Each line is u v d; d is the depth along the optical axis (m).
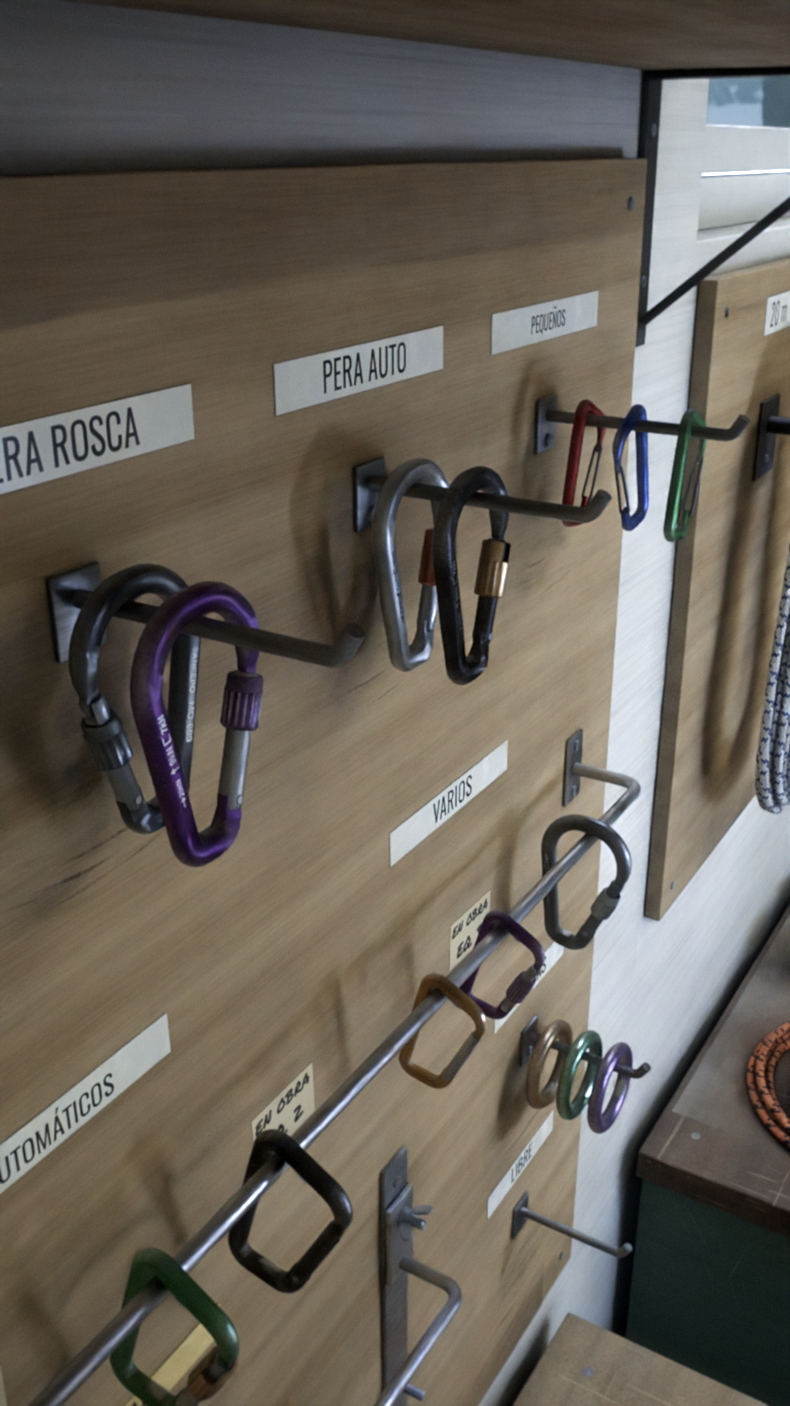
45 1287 0.594
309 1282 0.830
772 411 1.320
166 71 0.524
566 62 0.822
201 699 0.603
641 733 1.240
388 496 0.647
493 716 0.890
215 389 0.565
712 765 1.418
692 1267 1.539
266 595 0.630
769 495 1.389
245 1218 0.666
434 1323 0.878
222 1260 0.728
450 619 0.654
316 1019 0.764
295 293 0.599
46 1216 0.584
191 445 0.559
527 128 0.796
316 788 0.709
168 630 0.466
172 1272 0.558
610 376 0.942
